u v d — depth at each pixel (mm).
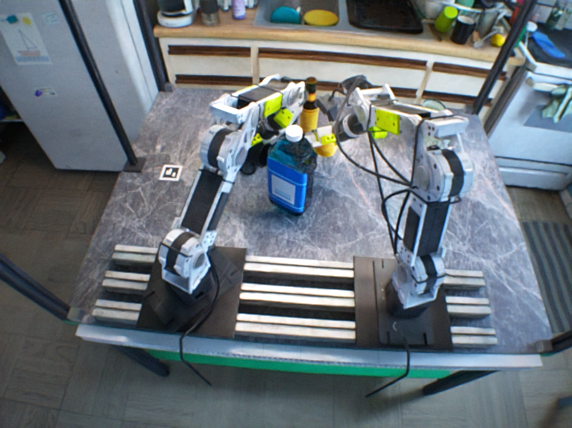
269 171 912
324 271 873
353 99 780
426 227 631
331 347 809
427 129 537
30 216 1994
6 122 2444
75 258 1849
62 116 1707
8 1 1192
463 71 1563
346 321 843
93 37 1340
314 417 1459
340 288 891
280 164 863
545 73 1472
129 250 890
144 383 1512
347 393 1517
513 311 861
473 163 1155
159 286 821
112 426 1403
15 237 1909
